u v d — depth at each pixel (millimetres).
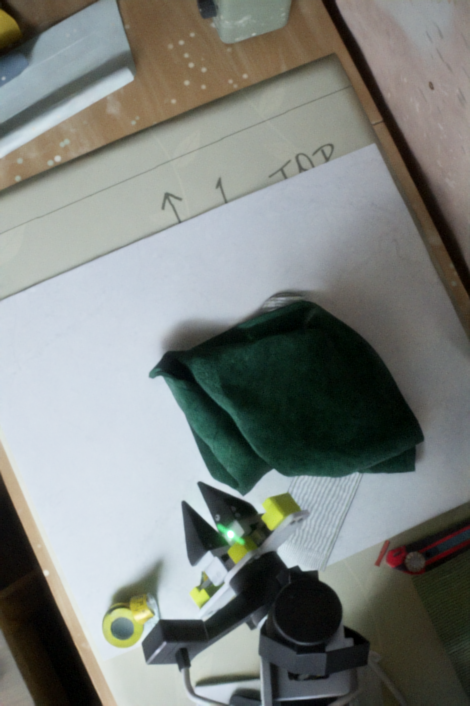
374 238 1079
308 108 1097
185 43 1106
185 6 1111
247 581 860
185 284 1074
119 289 1074
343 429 1018
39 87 1097
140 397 1061
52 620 1787
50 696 1142
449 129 955
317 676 847
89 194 1087
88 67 1099
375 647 1035
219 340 1063
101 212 1085
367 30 1060
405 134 1099
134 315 1070
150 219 1084
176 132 1094
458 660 1030
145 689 1030
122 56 1101
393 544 1046
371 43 1068
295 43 1106
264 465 1033
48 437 1057
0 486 1847
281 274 1075
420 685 1030
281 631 767
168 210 1085
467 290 1128
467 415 1059
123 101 1099
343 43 1106
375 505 1049
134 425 1058
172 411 1060
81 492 1051
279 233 1080
